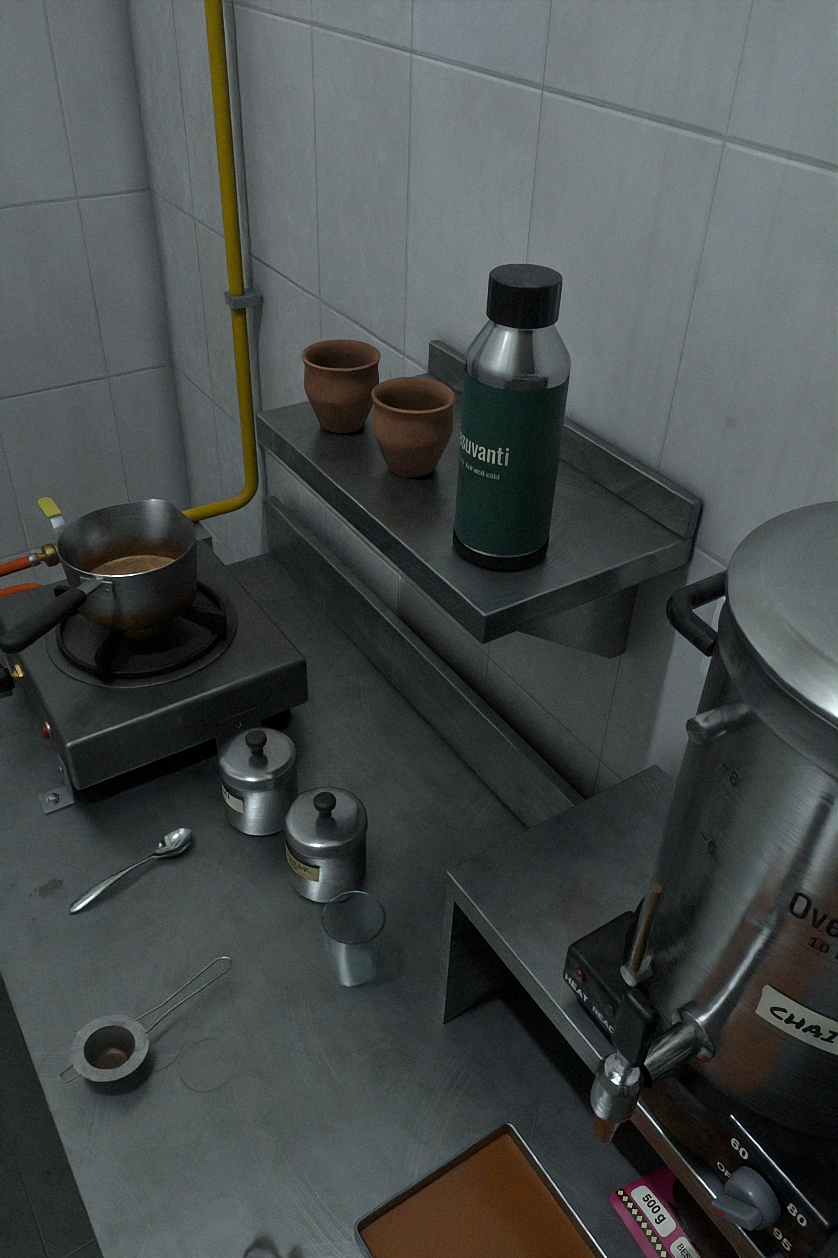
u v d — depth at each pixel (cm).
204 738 119.5
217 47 119.2
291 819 102.9
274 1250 79.6
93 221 160.8
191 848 111.4
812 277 65.8
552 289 65.5
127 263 167.4
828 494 70.2
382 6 95.6
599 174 78.9
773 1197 58.0
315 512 147.7
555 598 76.2
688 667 88.5
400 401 88.9
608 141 77.0
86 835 112.4
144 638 123.8
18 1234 157.6
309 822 102.5
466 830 114.9
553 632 86.8
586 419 89.5
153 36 142.7
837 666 43.8
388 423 84.3
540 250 87.6
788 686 44.3
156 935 102.4
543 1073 92.1
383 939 102.9
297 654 122.5
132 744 113.7
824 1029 52.5
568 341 88.2
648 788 91.0
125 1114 87.8
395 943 102.6
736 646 49.0
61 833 112.5
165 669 117.9
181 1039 93.5
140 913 104.4
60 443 177.7
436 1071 91.9
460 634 121.9
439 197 97.5
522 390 67.9
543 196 85.1
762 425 73.1
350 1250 79.8
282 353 139.8
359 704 131.3
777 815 48.0
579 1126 88.4
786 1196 57.4
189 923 103.6
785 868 48.9
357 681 135.0
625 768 101.5
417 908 106.1
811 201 64.2
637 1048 53.1
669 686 91.5
